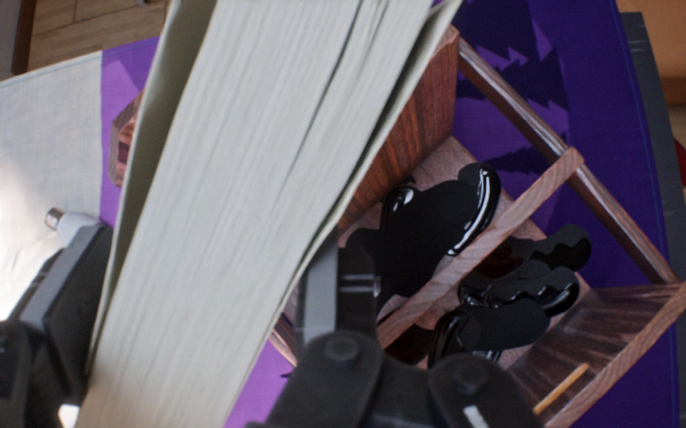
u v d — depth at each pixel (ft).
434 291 1.111
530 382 1.422
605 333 1.234
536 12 1.988
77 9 5.608
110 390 0.362
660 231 1.828
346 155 0.331
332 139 0.330
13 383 0.262
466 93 1.997
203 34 0.389
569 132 1.922
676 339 1.773
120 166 1.377
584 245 1.829
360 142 0.330
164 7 5.408
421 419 0.269
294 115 0.328
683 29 3.311
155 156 0.379
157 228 0.341
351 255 0.396
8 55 5.334
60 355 0.326
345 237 1.967
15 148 2.288
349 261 0.389
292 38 0.319
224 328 0.352
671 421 1.739
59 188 2.221
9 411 0.243
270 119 0.328
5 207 2.262
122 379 0.360
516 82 1.972
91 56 2.272
